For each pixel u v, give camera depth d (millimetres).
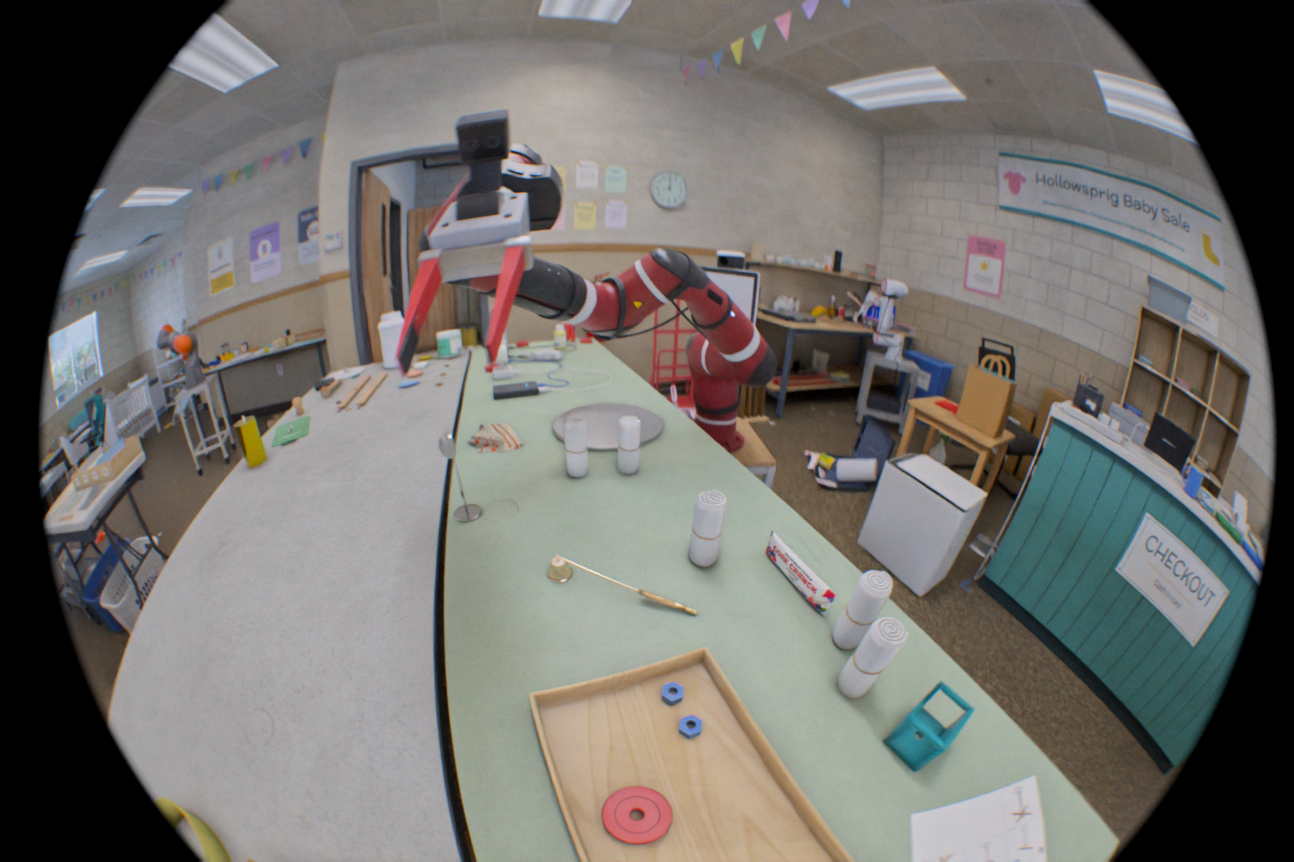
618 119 2232
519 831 213
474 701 336
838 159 2957
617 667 403
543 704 344
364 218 1965
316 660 316
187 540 382
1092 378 1692
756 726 310
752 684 384
